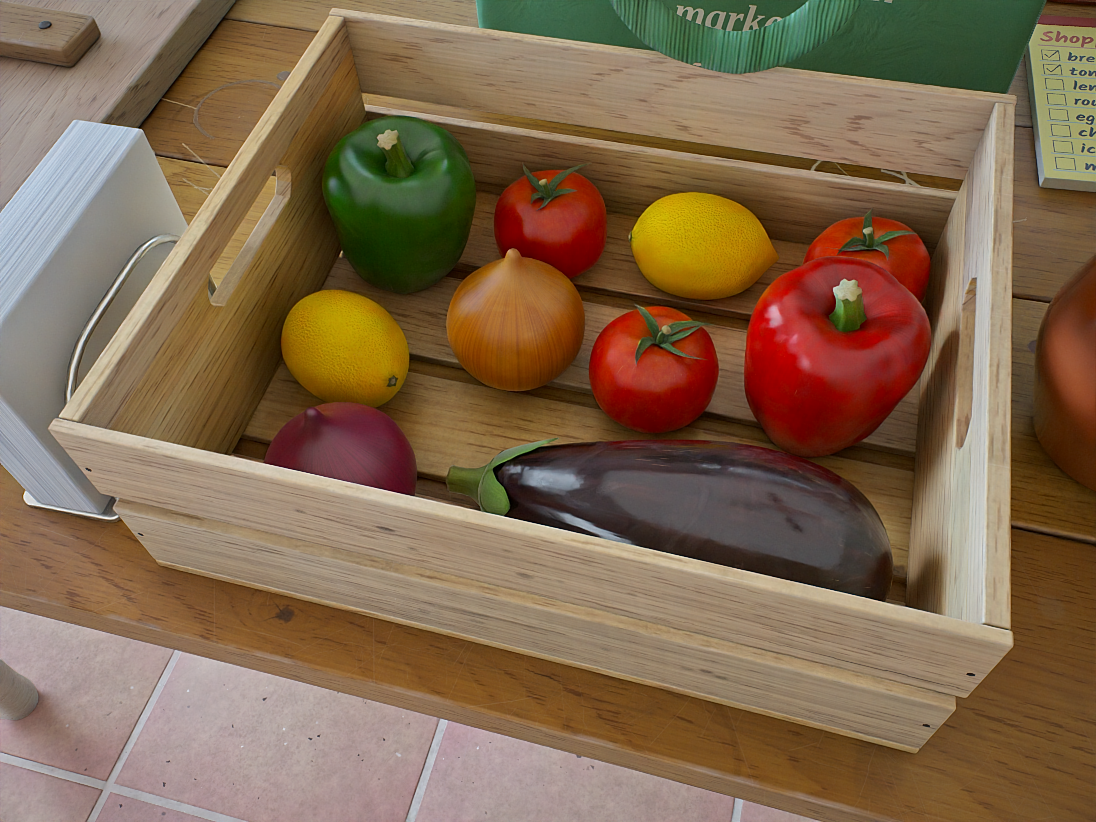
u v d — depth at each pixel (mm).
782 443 483
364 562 415
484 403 525
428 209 504
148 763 1181
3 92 654
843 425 451
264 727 1200
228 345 486
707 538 390
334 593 449
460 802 1142
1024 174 621
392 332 496
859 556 384
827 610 335
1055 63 670
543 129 663
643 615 378
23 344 420
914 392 520
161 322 428
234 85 701
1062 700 430
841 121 510
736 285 536
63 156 466
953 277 491
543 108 553
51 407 444
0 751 1197
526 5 649
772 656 386
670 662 409
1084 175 606
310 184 538
